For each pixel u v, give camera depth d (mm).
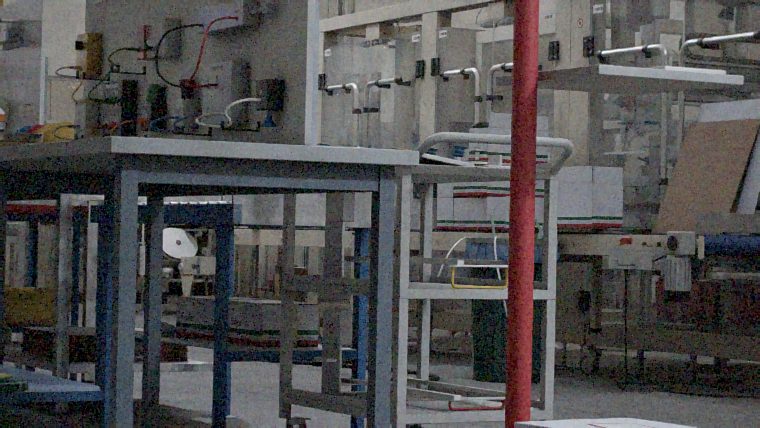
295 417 5524
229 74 4567
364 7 21178
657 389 8644
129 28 5265
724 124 8733
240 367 9491
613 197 8932
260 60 4524
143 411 5634
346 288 5166
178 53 4949
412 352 11091
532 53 3017
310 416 6966
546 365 5129
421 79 11229
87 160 4529
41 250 15582
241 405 7355
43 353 7189
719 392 8543
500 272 8828
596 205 8896
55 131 5414
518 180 3014
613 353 11438
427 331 5715
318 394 5291
